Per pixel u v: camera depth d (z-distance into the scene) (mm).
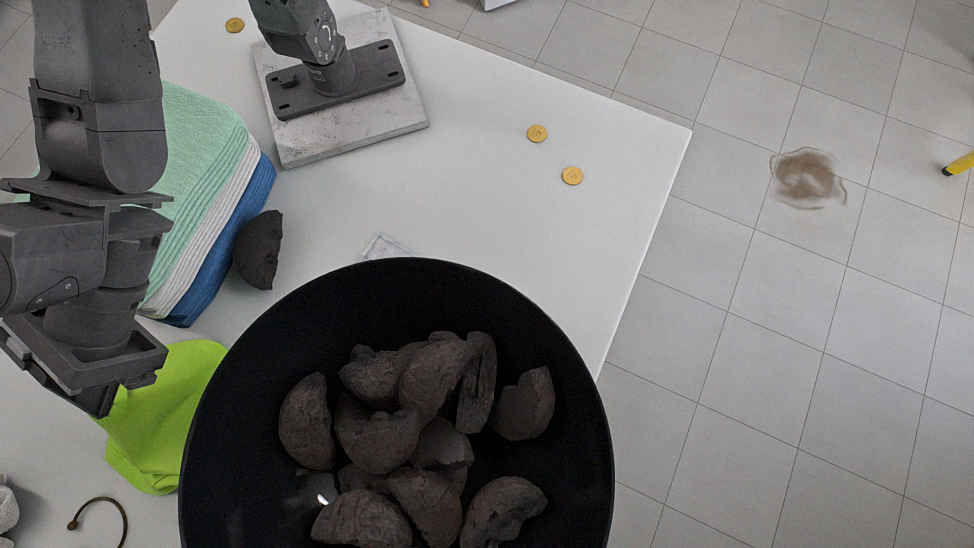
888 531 1309
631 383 1418
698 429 1382
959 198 1577
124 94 323
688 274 1508
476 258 624
